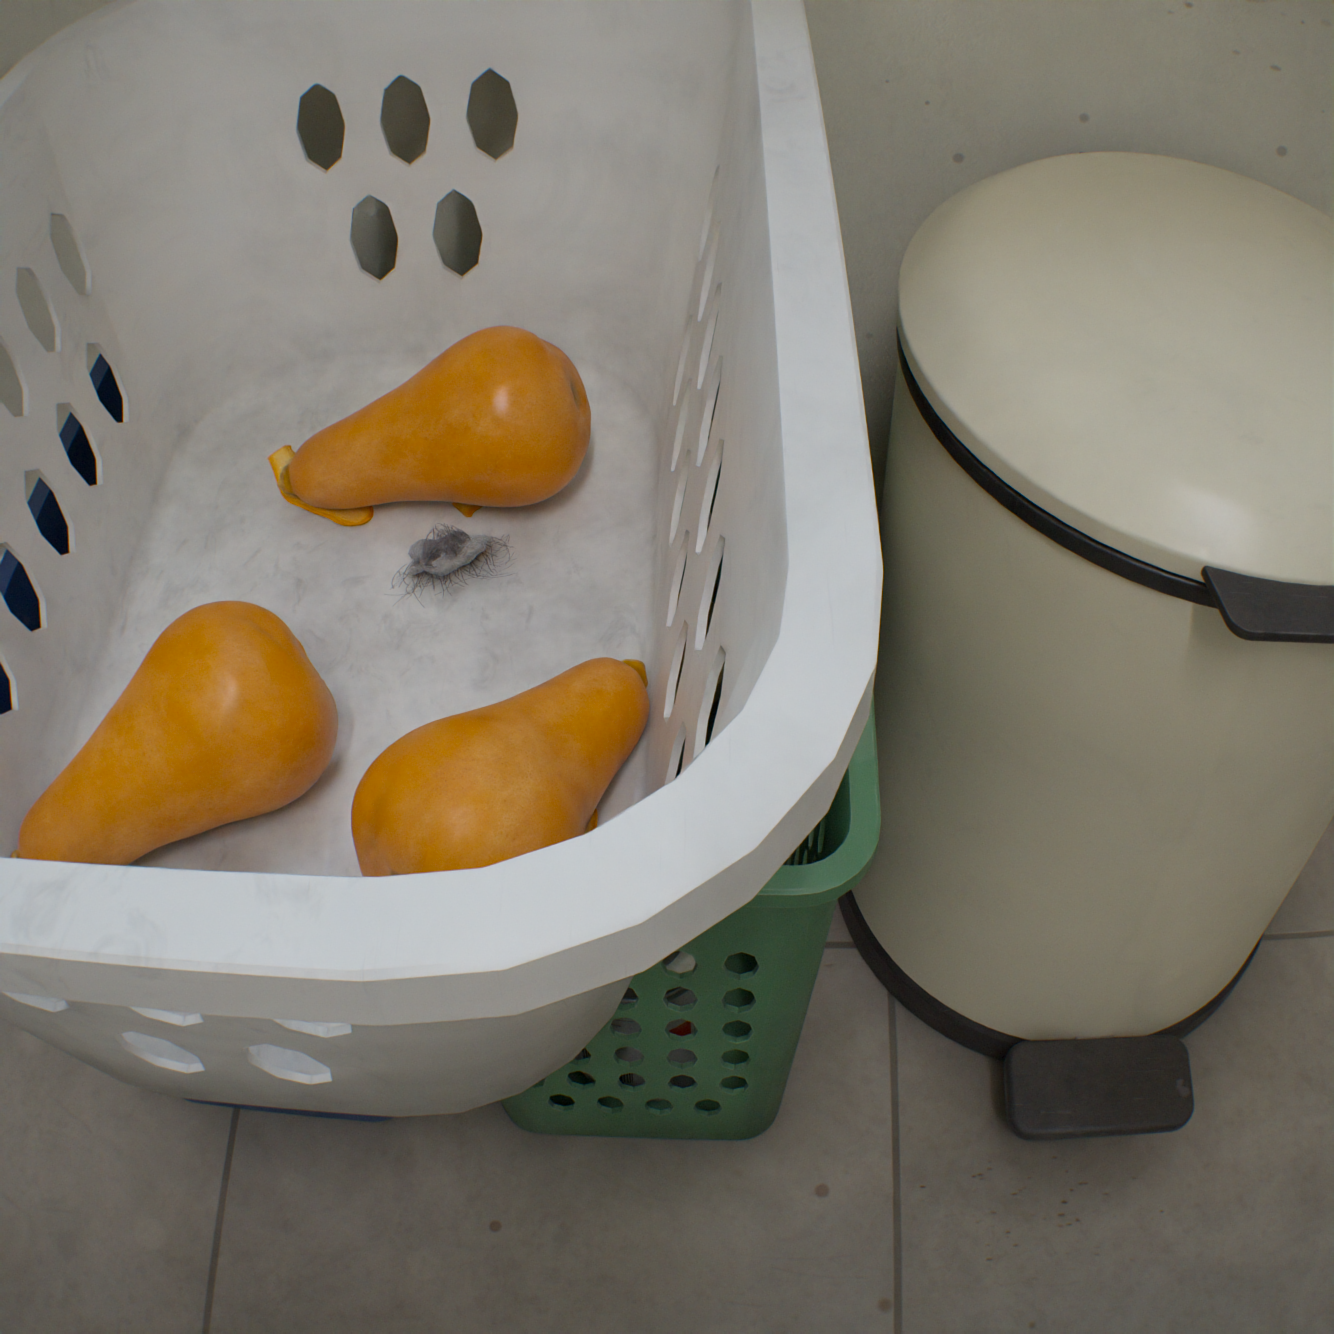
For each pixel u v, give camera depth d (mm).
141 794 411
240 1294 606
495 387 488
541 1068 379
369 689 488
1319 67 531
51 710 460
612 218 549
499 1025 312
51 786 417
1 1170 639
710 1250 624
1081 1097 620
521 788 384
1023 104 578
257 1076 353
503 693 485
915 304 478
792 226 337
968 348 450
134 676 423
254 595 517
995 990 638
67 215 482
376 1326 599
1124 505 413
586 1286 614
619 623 504
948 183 615
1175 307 436
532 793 386
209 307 566
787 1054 580
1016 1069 632
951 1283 608
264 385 596
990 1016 657
